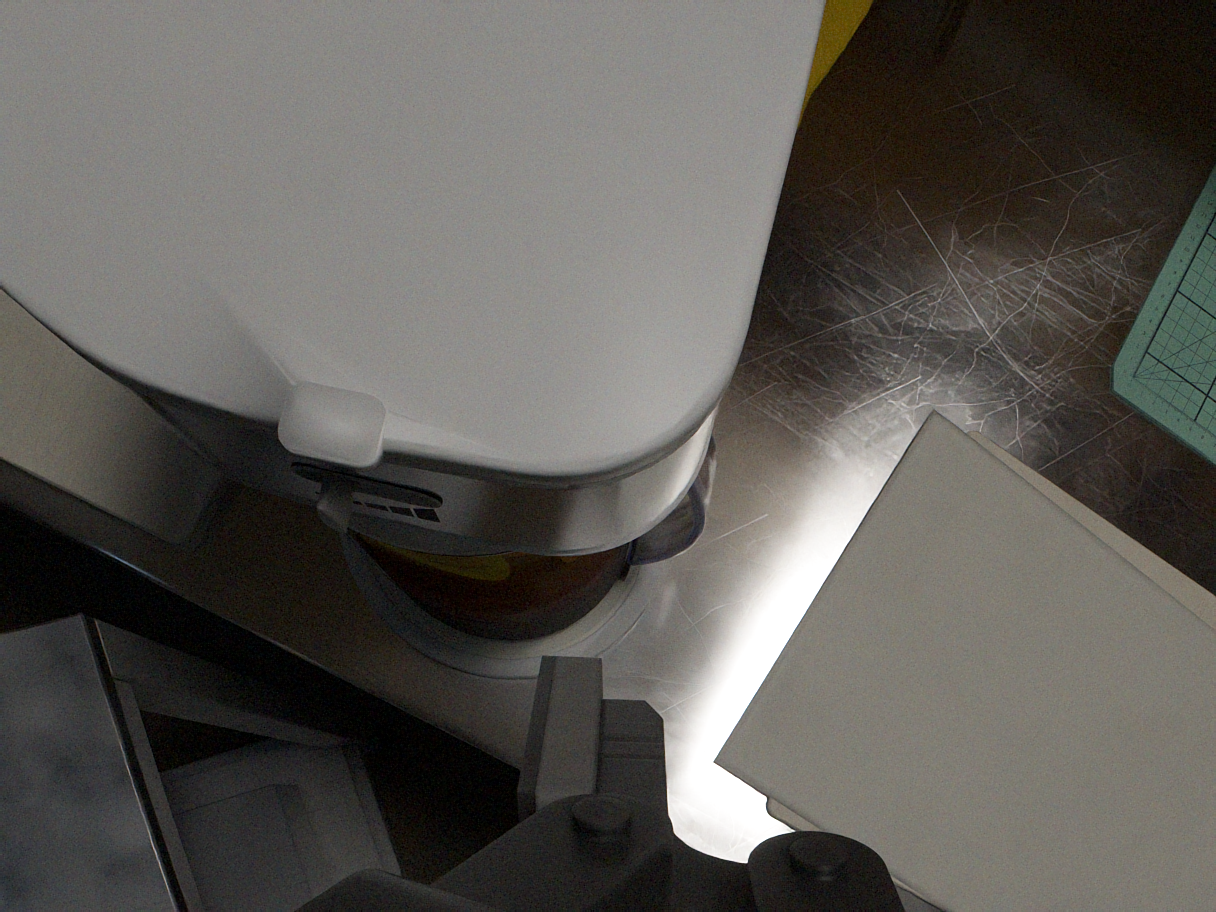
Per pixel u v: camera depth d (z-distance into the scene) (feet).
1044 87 2.186
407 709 2.011
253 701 2.785
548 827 0.307
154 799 1.926
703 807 2.156
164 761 4.509
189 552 1.891
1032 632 2.260
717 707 2.145
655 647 2.107
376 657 1.989
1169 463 2.328
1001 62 2.159
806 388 2.130
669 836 0.311
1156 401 2.298
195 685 2.333
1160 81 2.245
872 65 2.097
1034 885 2.313
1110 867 2.351
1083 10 2.190
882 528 2.167
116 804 1.838
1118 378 2.273
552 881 0.285
